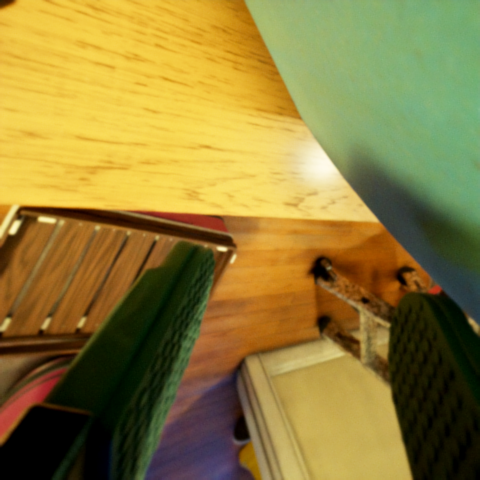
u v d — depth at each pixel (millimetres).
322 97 112
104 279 728
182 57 163
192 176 185
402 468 1213
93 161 156
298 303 1491
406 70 55
